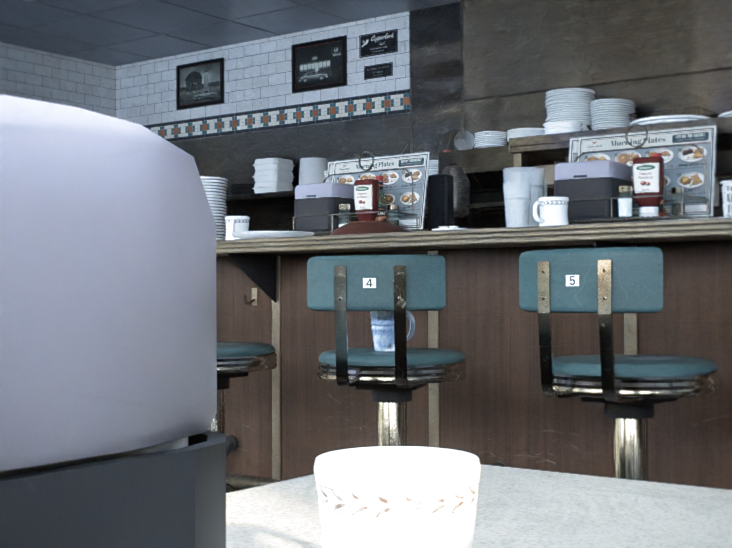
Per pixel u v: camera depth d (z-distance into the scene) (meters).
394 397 2.645
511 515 0.851
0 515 0.134
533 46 5.945
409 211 3.695
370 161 3.841
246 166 7.779
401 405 2.666
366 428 3.395
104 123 0.157
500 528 0.804
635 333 2.873
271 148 7.641
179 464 0.158
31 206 0.139
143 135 0.166
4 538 0.135
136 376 0.153
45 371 0.140
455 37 6.759
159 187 0.160
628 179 3.157
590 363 2.208
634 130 3.335
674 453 2.814
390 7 6.888
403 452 0.584
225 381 3.036
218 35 7.612
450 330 3.219
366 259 2.489
